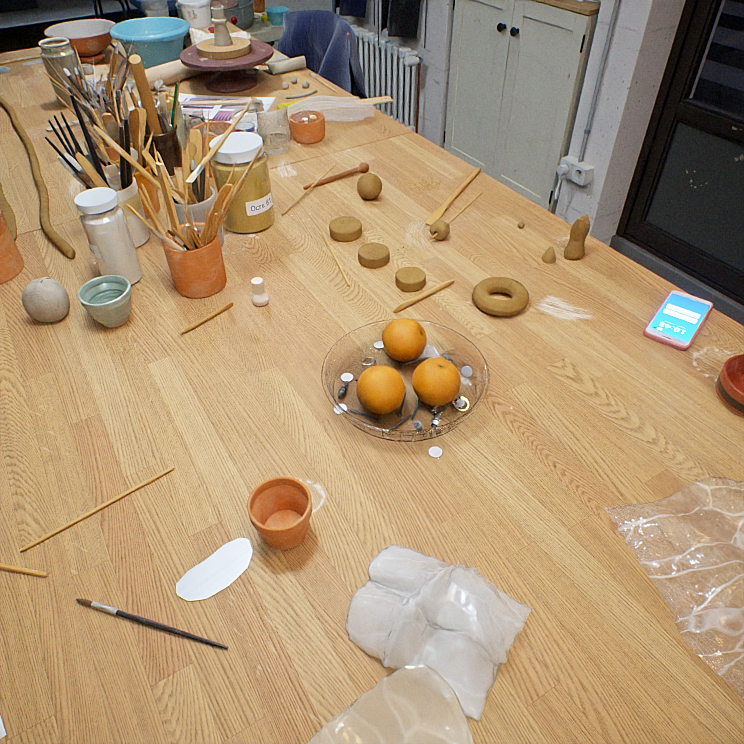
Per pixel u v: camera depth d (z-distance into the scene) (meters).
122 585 0.694
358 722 0.547
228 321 1.047
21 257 1.180
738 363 0.908
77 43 2.016
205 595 0.682
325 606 0.672
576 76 2.322
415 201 1.352
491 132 2.843
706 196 2.246
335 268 1.162
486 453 0.825
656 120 2.280
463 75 2.879
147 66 2.014
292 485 0.733
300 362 0.967
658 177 2.379
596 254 1.182
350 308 1.069
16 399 0.917
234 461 0.823
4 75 2.051
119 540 0.737
